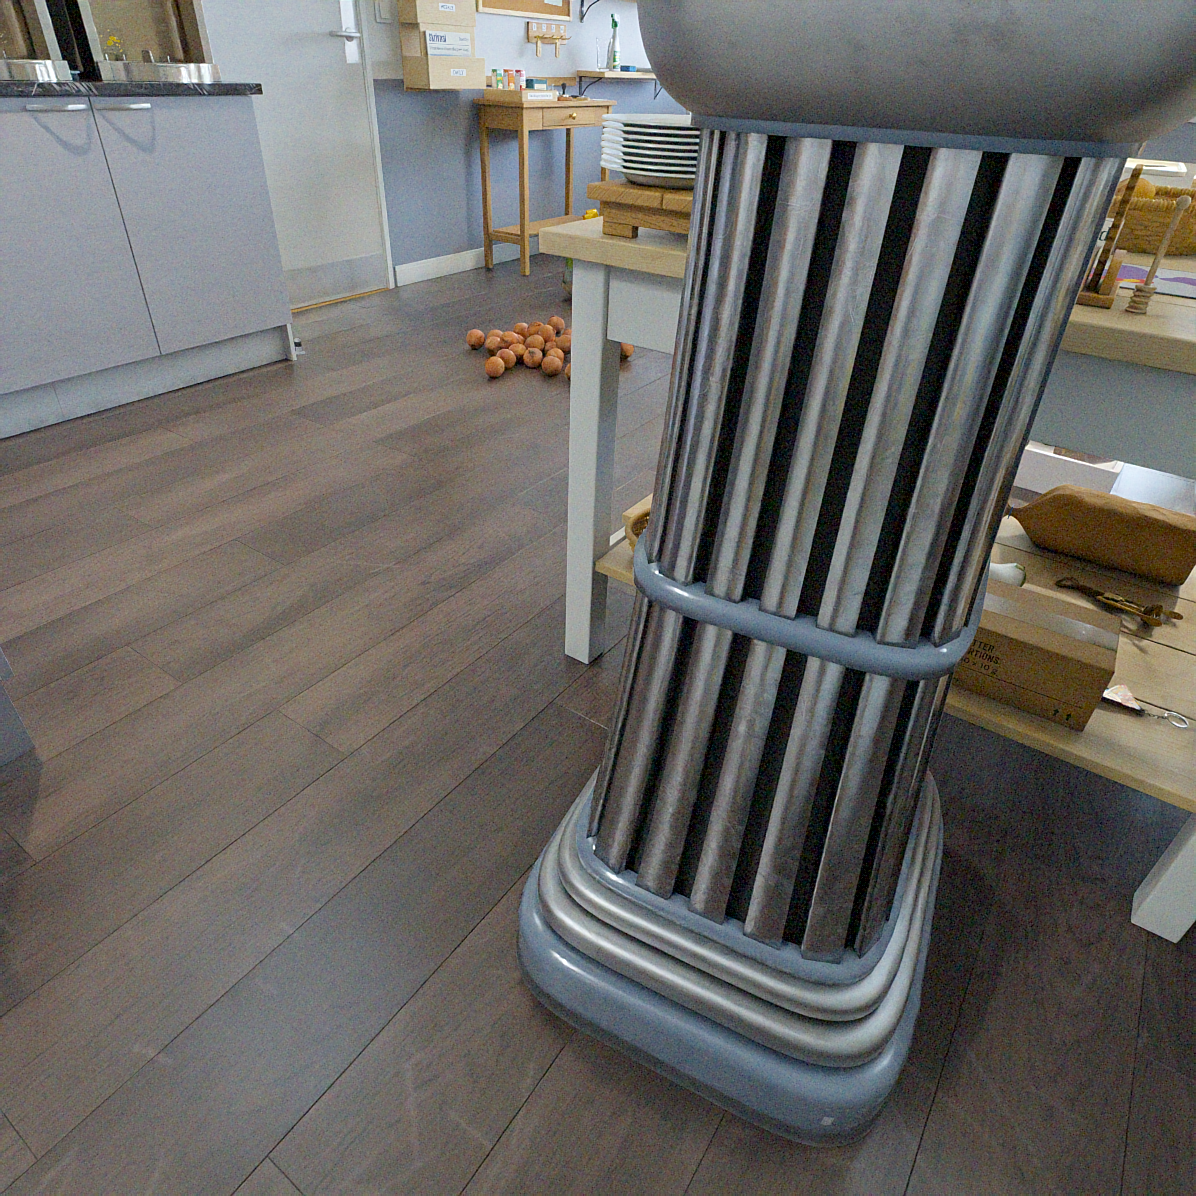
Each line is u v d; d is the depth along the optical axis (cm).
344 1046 92.8
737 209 52.3
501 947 103.8
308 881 111.0
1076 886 115.0
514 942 104.5
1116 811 127.2
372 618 162.9
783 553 61.9
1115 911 111.8
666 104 529.1
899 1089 91.1
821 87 44.2
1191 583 140.7
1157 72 38.0
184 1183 81.1
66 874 110.5
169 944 102.5
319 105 326.7
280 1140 84.6
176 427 239.9
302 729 135.7
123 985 97.8
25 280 214.4
